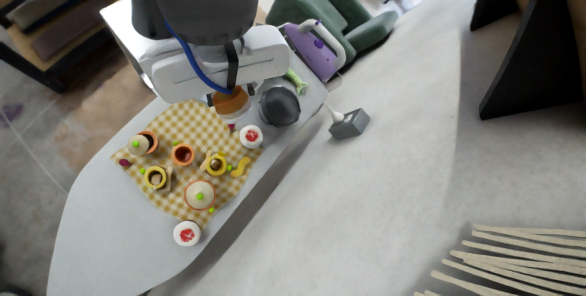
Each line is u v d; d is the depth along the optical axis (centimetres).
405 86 51.2
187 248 40.5
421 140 31.6
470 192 18.2
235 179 49.1
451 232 17.0
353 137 53.9
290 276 30.3
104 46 99.3
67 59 73.6
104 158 34.9
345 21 155.0
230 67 21.6
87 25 77.6
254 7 15.7
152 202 38.7
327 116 89.2
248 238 53.9
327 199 41.1
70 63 76.2
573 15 7.4
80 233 29.4
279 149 56.4
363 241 25.8
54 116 80.0
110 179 34.9
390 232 23.5
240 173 48.8
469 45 37.7
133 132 39.0
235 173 48.2
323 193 44.1
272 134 56.1
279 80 60.1
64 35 69.9
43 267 61.9
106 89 98.7
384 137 41.9
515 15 28.3
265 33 22.7
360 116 52.2
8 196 58.2
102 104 96.7
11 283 47.4
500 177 16.0
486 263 10.9
